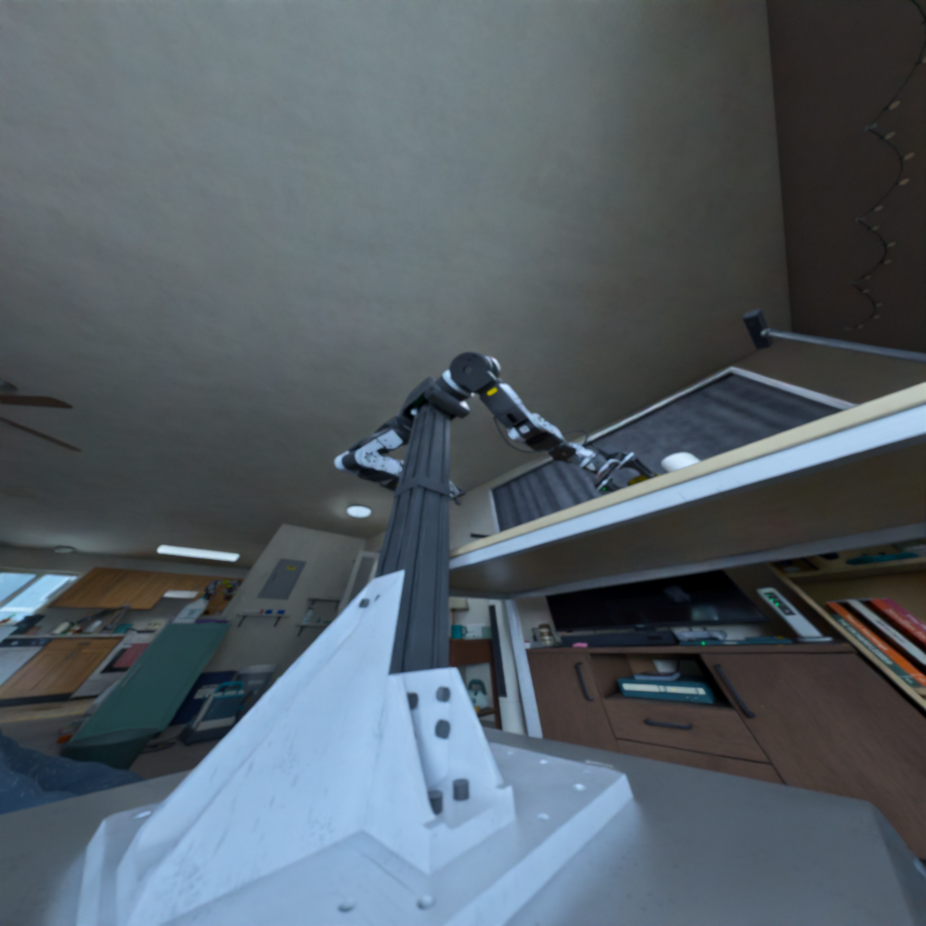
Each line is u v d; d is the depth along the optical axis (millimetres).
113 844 126
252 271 1274
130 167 988
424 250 1231
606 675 1066
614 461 591
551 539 455
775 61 846
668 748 794
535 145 980
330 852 115
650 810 147
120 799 183
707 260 1307
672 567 795
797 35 776
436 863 105
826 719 654
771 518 484
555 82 870
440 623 230
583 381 1903
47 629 3956
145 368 1684
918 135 757
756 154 1020
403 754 137
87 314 1406
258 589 3169
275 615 3021
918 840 519
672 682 903
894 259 1010
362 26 779
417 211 1118
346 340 1580
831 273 1213
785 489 383
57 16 750
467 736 165
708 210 1151
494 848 113
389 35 792
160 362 1654
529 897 101
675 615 1123
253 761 121
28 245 1163
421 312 1462
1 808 488
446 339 1598
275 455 2495
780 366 1598
